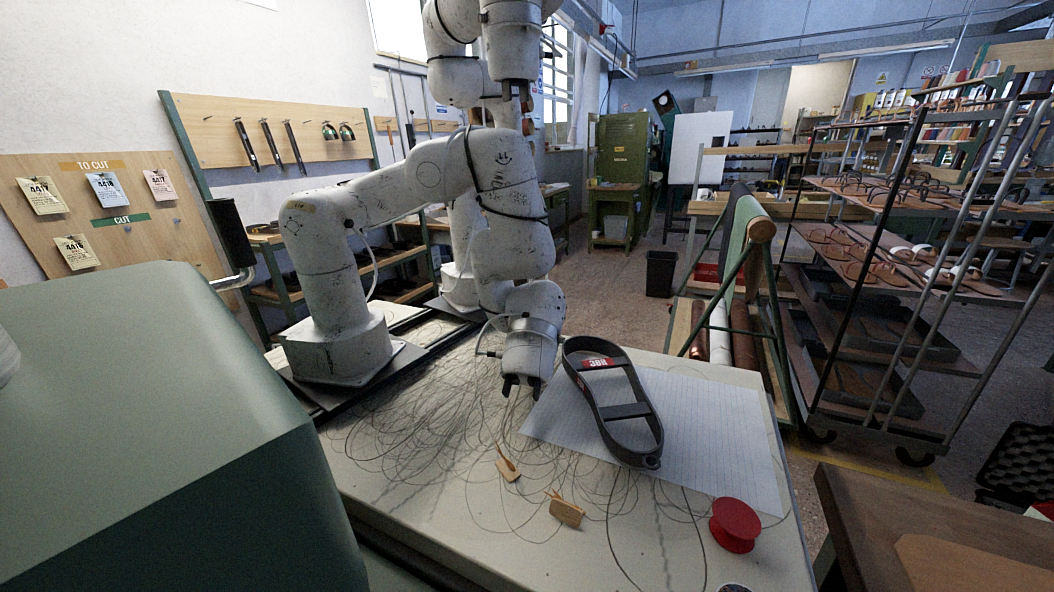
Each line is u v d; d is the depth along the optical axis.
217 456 0.127
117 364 0.164
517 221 0.439
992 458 1.176
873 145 2.015
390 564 0.365
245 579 0.146
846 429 1.434
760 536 0.327
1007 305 1.101
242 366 0.172
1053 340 2.261
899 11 5.854
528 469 0.406
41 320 0.188
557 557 0.318
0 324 0.166
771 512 0.347
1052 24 3.941
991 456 1.171
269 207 1.789
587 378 0.557
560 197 3.910
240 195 1.669
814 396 1.454
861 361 1.735
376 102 2.271
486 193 0.436
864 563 0.389
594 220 4.514
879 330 1.479
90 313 0.196
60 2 1.147
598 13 5.303
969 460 1.476
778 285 2.632
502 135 0.409
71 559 0.101
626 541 0.328
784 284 2.611
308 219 0.453
